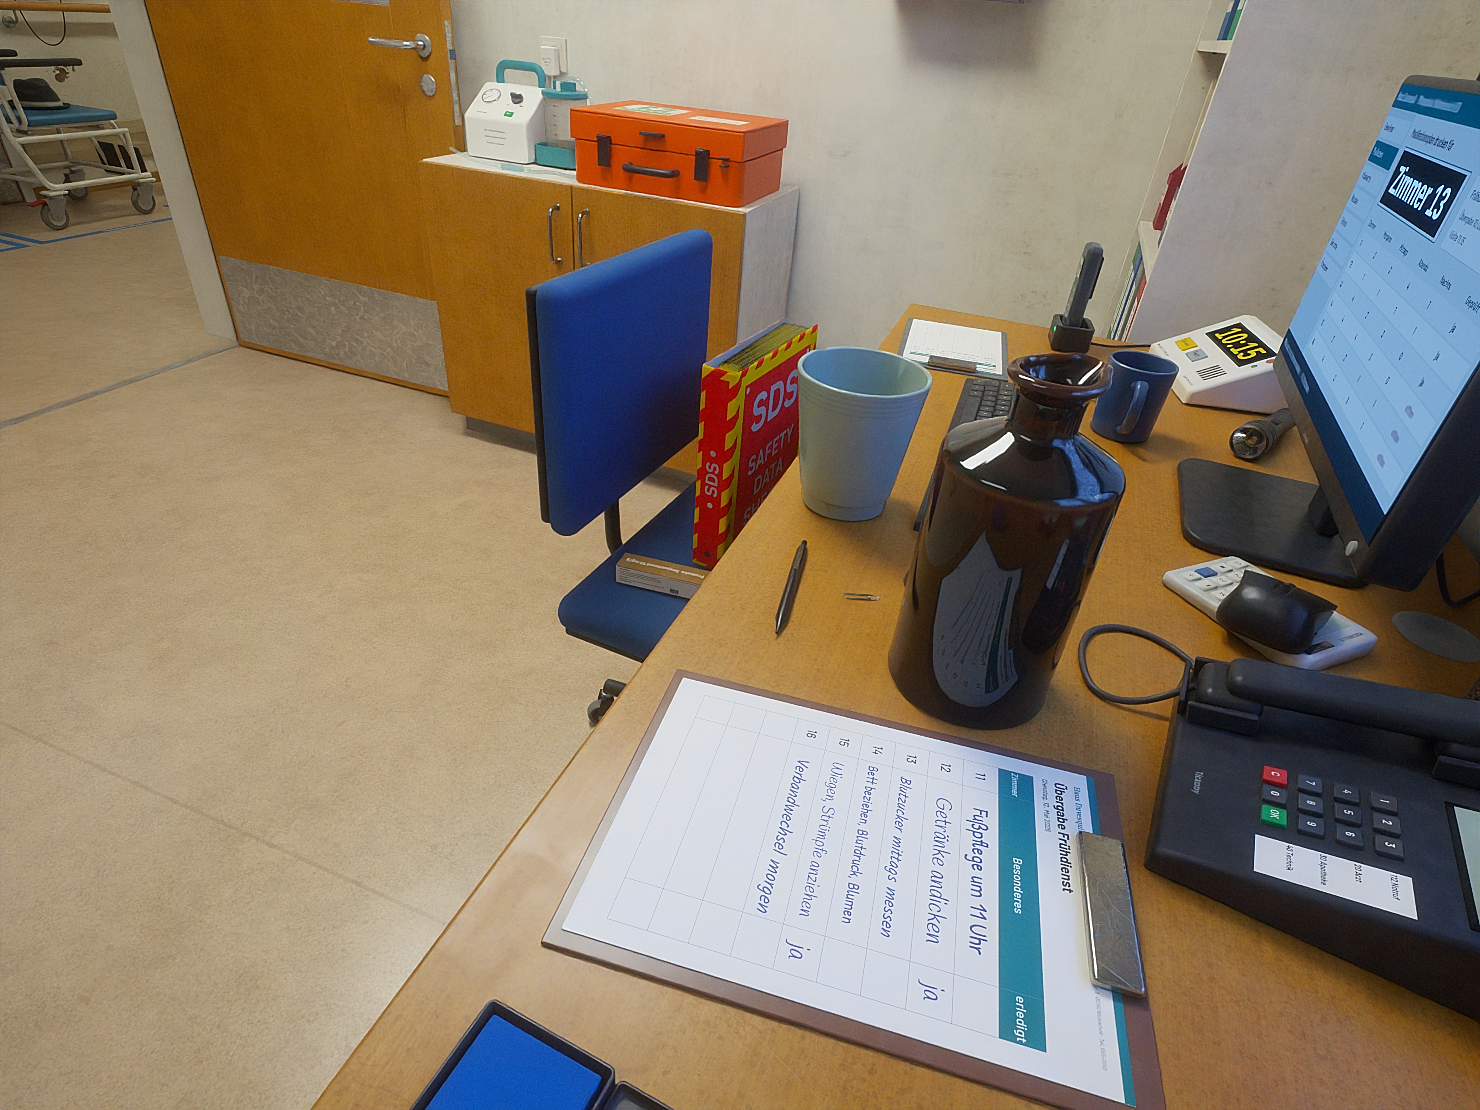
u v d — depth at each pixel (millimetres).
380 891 1244
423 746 1486
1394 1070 413
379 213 2457
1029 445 505
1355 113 1232
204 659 1628
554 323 927
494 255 2132
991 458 508
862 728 579
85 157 4624
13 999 1078
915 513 847
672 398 1234
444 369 2671
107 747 1430
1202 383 1152
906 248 2166
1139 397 970
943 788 539
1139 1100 390
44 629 1665
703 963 428
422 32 2126
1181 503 893
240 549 1943
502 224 2077
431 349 2648
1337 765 534
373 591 1849
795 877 475
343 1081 374
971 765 558
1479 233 595
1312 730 564
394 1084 374
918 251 2159
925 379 780
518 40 2260
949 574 542
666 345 1166
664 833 493
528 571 1957
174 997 1095
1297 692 550
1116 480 508
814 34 1993
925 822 515
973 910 466
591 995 414
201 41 2380
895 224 2146
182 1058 1035
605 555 2037
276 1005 1096
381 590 1854
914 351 1255
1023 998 426
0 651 1604
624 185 1938
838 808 519
